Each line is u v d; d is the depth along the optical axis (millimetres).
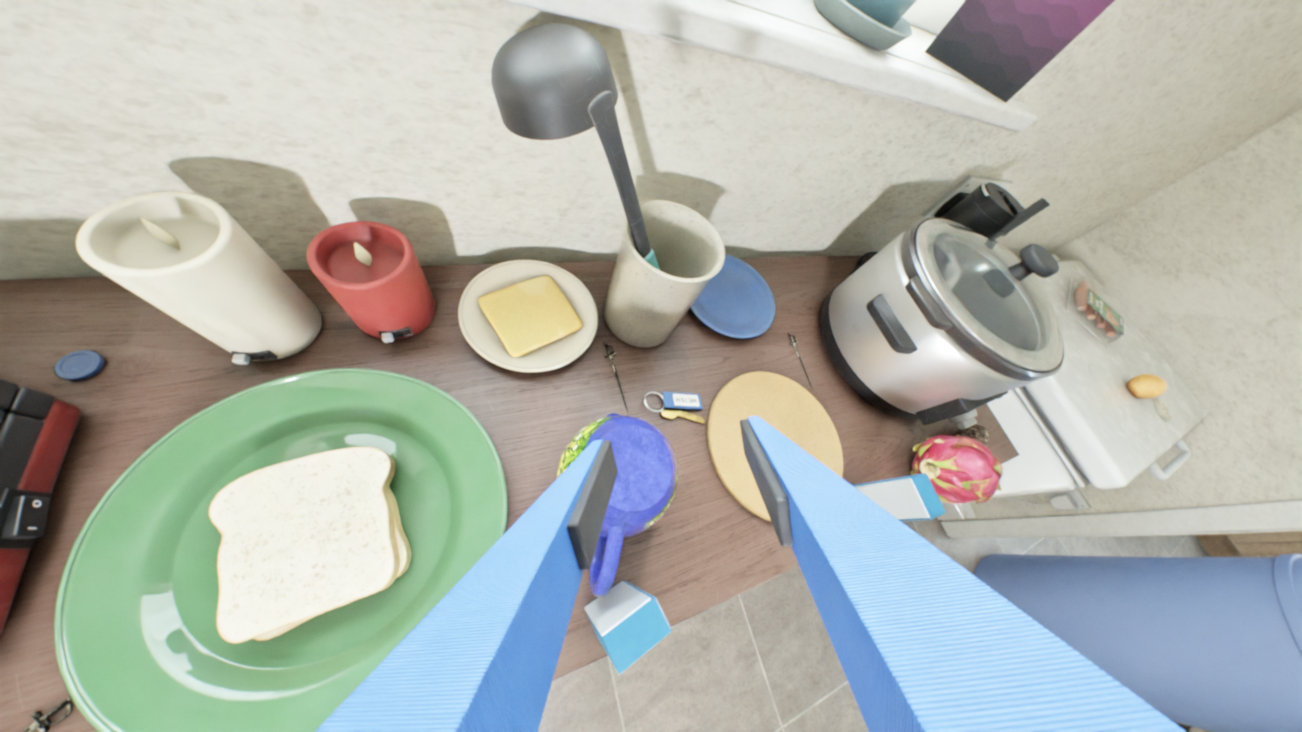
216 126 246
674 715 922
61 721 192
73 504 234
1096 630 1023
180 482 244
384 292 290
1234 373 801
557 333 392
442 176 330
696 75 312
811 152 432
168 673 204
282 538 238
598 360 409
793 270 592
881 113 406
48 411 227
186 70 216
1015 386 393
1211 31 425
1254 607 796
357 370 307
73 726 193
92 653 196
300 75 236
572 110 218
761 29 263
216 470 258
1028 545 1558
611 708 891
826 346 515
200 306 236
